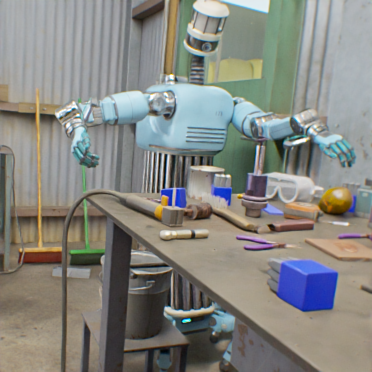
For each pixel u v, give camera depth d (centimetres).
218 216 111.3
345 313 57.3
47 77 363.2
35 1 349.8
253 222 107.1
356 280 70.3
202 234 88.6
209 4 175.0
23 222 377.4
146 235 88.8
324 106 180.1
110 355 131.1
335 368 43.9
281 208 128.0
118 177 386.0
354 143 150.8
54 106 355.8
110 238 126.1
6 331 227.0
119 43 376.7
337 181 157.5
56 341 220.5
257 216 112.8
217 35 180.4
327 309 58.2
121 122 173.9
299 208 111.5
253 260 77.1
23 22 349.3
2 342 216.1
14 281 293.6
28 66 357.1
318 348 47.7
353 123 151.3
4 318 240.9
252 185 111.3
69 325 237.9
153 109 177.8
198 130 184.8
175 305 192.3
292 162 197.8
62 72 365.7
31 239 382.2
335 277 57.6
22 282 292.8
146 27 357.5
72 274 307.3
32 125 365.8
